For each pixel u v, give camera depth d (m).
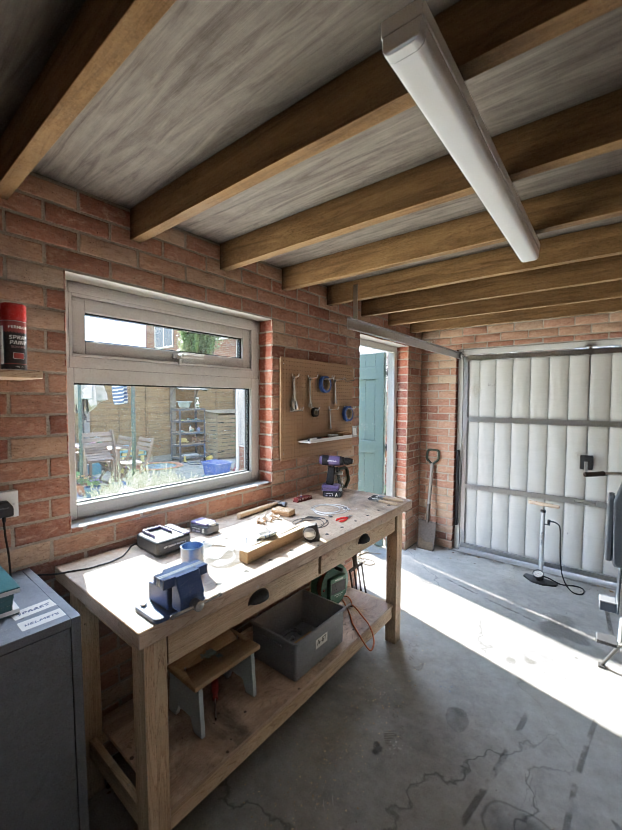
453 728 1.698
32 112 0.917
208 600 1.053
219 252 1.887
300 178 1.316
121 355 1.651
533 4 0.639
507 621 2.533
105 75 0.743
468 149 0.853
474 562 3.462
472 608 2.694
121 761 1.528
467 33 0.707
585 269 2.053
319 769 1.506
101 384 1.596
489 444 3.596
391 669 2.079
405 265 2.172
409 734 1.668
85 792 1.041
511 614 2.616
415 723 1.726
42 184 1.295
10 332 1.095
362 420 3.909
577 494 3.172
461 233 1.592
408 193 1.262
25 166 1.039
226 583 1.249
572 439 3.183
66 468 1.386
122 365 1.640
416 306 2.662
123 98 0.959
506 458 3.507
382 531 2.135
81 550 1.437
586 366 3.105
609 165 1.218
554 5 0.620
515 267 1.868
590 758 1.545
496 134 1.085
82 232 1.402
